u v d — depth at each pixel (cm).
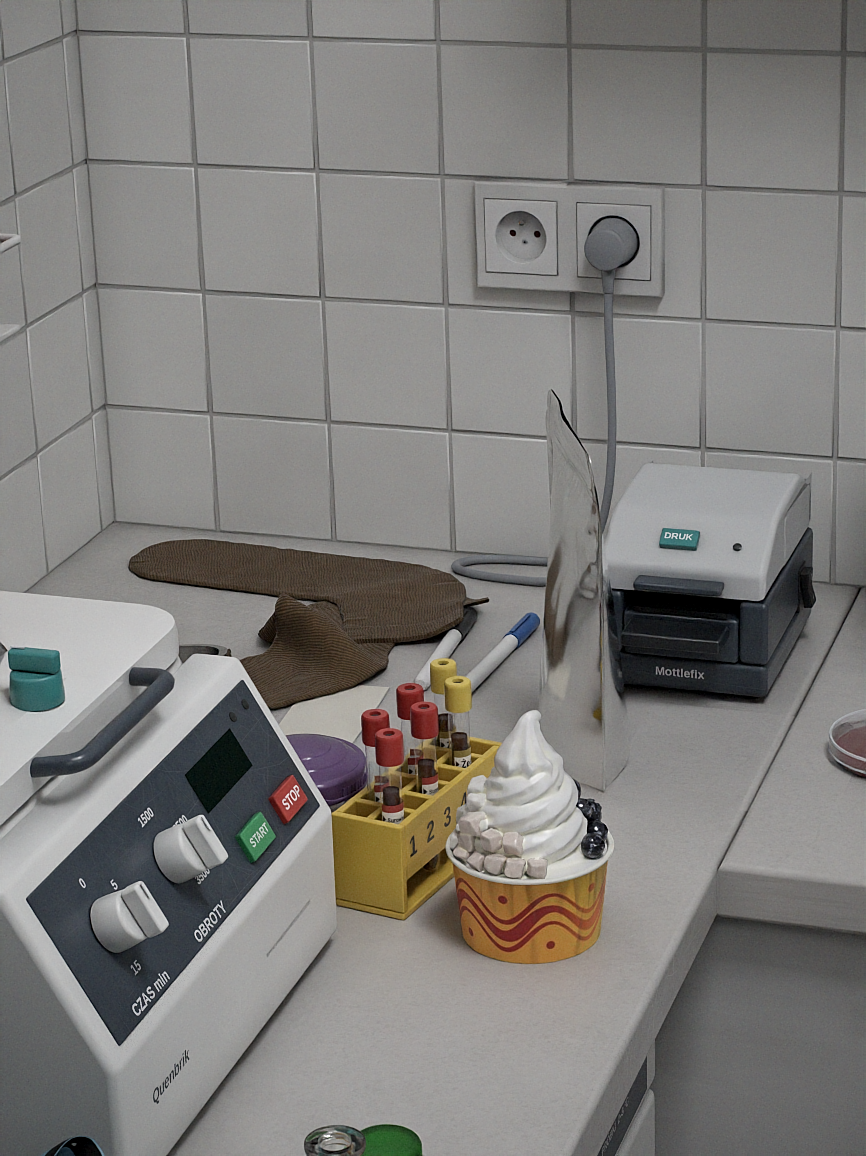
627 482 212.1
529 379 211.7
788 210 200.8
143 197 216.7
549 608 178.6
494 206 206.4
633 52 200.3
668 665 190.0
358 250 212.5
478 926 157.0
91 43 213.6
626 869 167.1
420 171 208.7
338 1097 144.0
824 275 201.6
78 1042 130.5
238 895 144.8
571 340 209.7
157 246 217.8
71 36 213.2
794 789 176.8
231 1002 143.9
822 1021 171.2
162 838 140.1
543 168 205.5
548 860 155.4
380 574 213.9
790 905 166.9
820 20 195.3
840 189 199.2
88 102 215.4
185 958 138.7
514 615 206.1
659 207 202.6
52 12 209.6
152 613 153.8
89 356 220.9
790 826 171.8
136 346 221.5
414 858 161.8
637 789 177.5
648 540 189.3
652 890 164.5
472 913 157.0
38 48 208.2
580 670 175.6
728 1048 174.0
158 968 136.4
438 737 170.5
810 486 198.7
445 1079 145.4
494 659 195.9
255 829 148.0
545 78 203.1
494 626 204.2
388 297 213.1
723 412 207.7
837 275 201.4
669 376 208.1
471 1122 141.4
